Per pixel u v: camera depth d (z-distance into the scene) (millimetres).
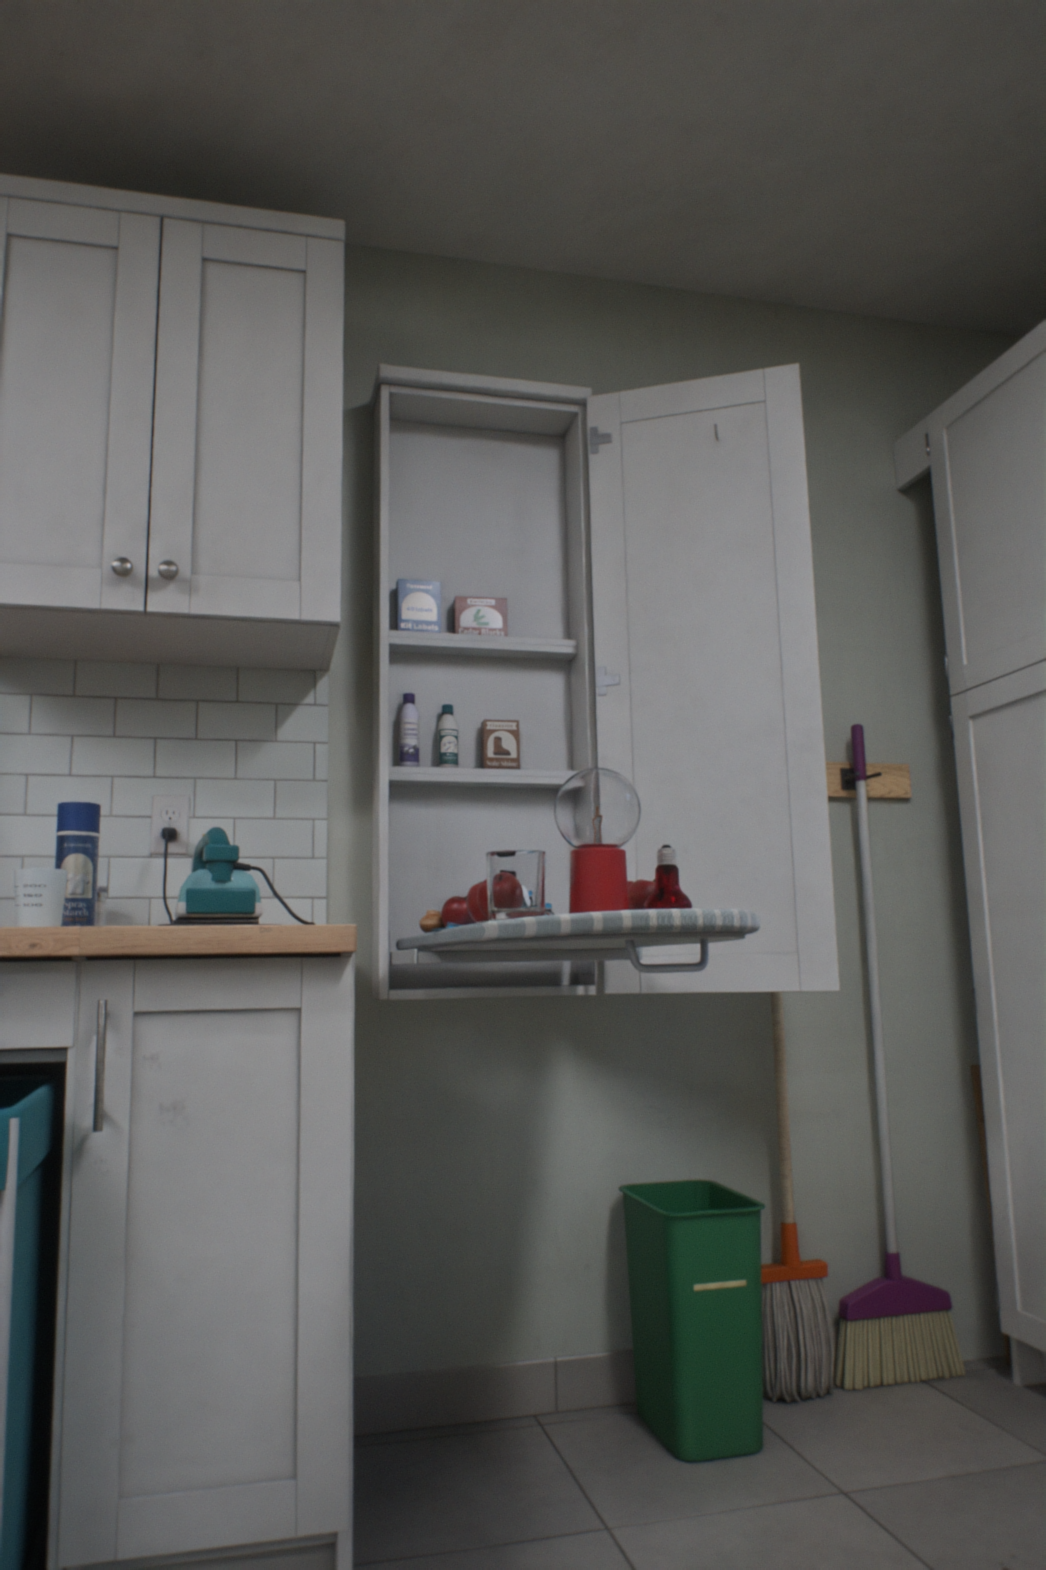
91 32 1847
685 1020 2309
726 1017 2332
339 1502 1442
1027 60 1941
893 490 2650
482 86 1983
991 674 2292
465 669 2304
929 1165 2389
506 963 2225
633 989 2091
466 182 2229
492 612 2286
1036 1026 2148
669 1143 2258
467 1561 1584
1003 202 2312
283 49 1893
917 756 2546
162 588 1864
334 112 2037
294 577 1931
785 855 2052
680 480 2220
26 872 1534
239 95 1991
